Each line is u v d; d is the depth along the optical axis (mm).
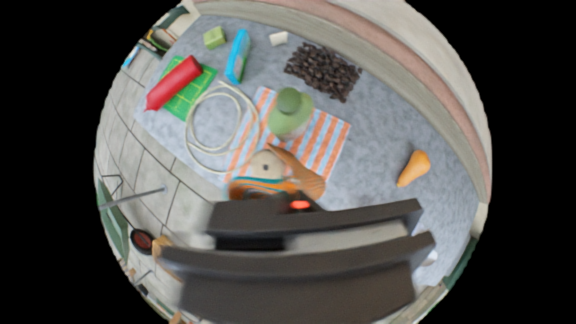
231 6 357
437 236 467
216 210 68
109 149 1347
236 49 371
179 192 1348
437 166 455
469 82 203
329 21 323
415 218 60
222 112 457
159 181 1347
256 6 341
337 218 61
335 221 60
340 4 220
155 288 1447
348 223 58
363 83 447
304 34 419
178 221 1362
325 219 61
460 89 214
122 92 1304
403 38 216
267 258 50
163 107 455
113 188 1372
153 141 1330
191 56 378
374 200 463
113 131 1333
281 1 302
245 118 453
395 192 461
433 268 475
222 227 61
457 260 712
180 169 1337
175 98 453
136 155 1340
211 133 460
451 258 473
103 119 1327
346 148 457
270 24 427
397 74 363
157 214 1364
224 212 67
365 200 463
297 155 455
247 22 440
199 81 450
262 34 443
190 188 1349
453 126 347
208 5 348
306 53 425
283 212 77
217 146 462
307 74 419
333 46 413
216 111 457
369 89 448
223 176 461
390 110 450
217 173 456
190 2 307
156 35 760
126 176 1355
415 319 945
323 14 305
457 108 281
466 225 464
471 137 300
